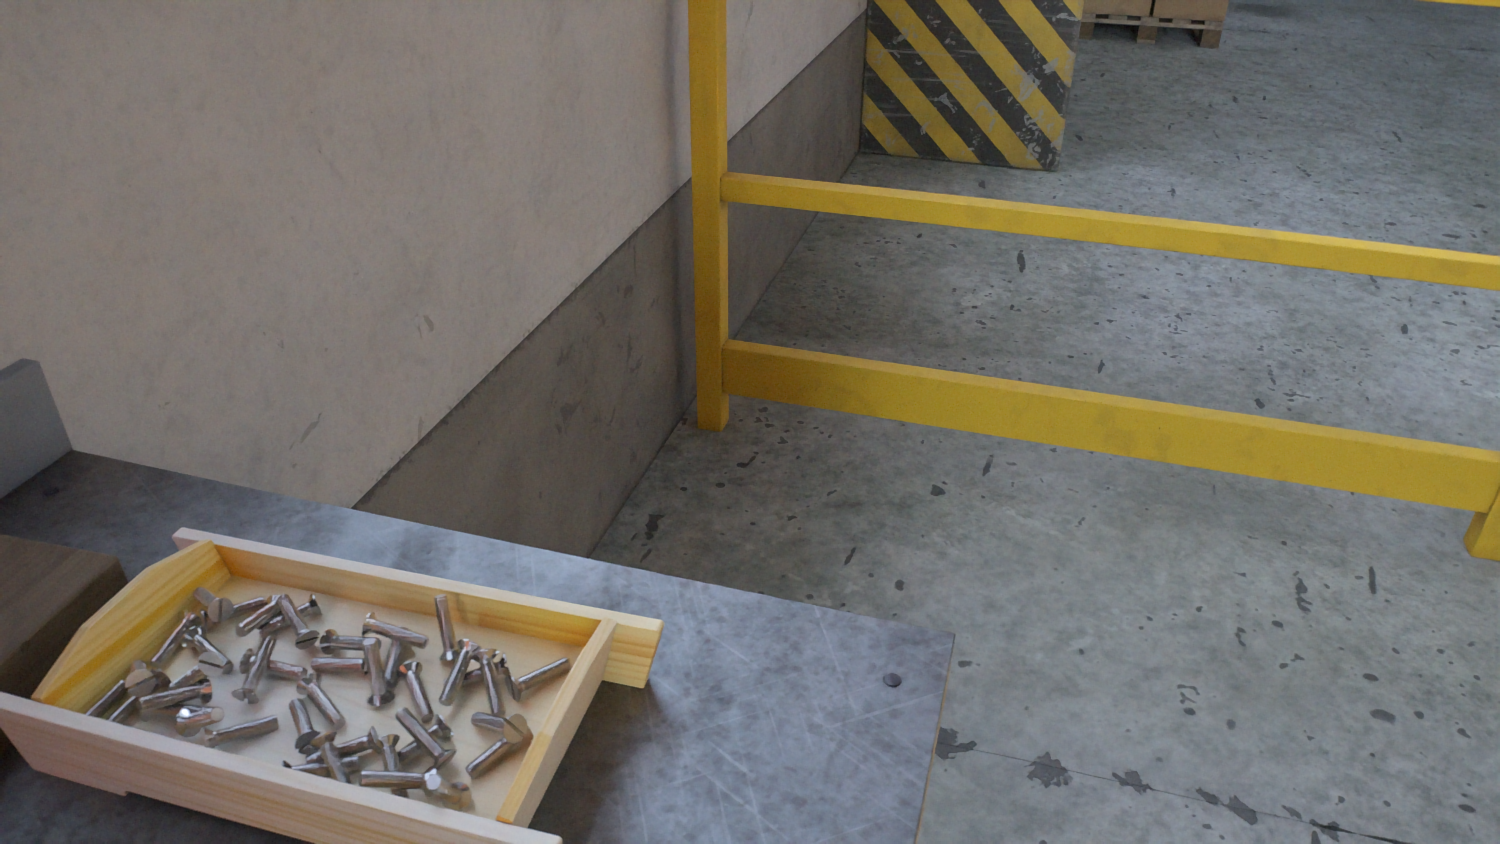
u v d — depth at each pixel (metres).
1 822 0.518
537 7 1.526
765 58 2.719
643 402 2.232
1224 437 2.097
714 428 2.453
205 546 0.628
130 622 0.575
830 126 3.625
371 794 0.479
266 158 1.044
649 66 1.973
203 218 0.976
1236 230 1.905
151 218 0.917
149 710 0.540
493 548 0.707
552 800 0.534
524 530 1.763
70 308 0.851
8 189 0.780
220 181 0.989
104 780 0.530
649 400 2.267
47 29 0.789
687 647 0.628
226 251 1.011
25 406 0.760
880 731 0.573
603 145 1.829
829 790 0.539
